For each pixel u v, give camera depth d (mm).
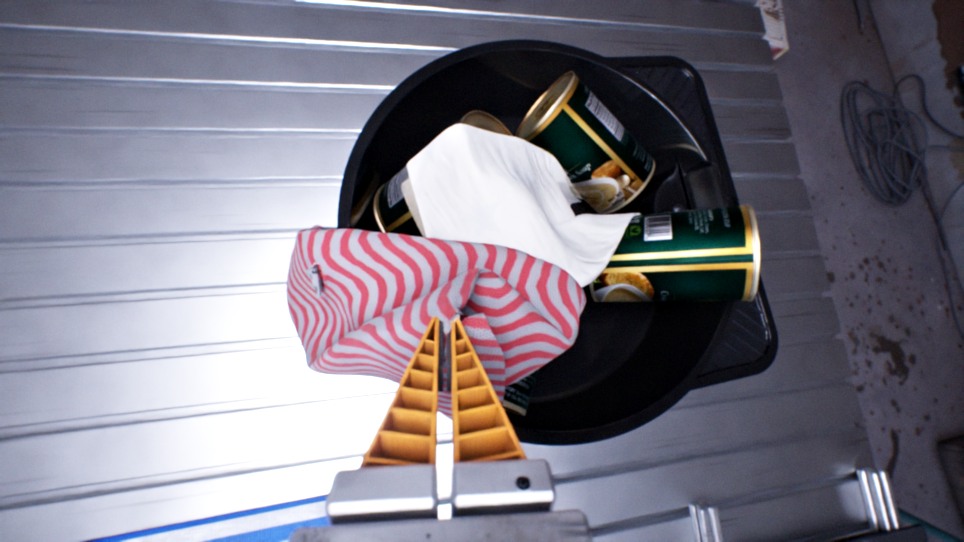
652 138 411
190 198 380
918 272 1642
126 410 339
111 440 333
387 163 374
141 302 356
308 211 399
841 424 470
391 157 376
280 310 377
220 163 392
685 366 342
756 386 457
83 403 334
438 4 473
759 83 546
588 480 401
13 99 368
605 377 418
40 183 362
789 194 519
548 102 385
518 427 296
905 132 1784
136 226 367
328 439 364
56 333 340
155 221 371
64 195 361
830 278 1551
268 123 408
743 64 548
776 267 494
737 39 554
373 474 103
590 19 512
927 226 1700
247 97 409
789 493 442
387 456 125
